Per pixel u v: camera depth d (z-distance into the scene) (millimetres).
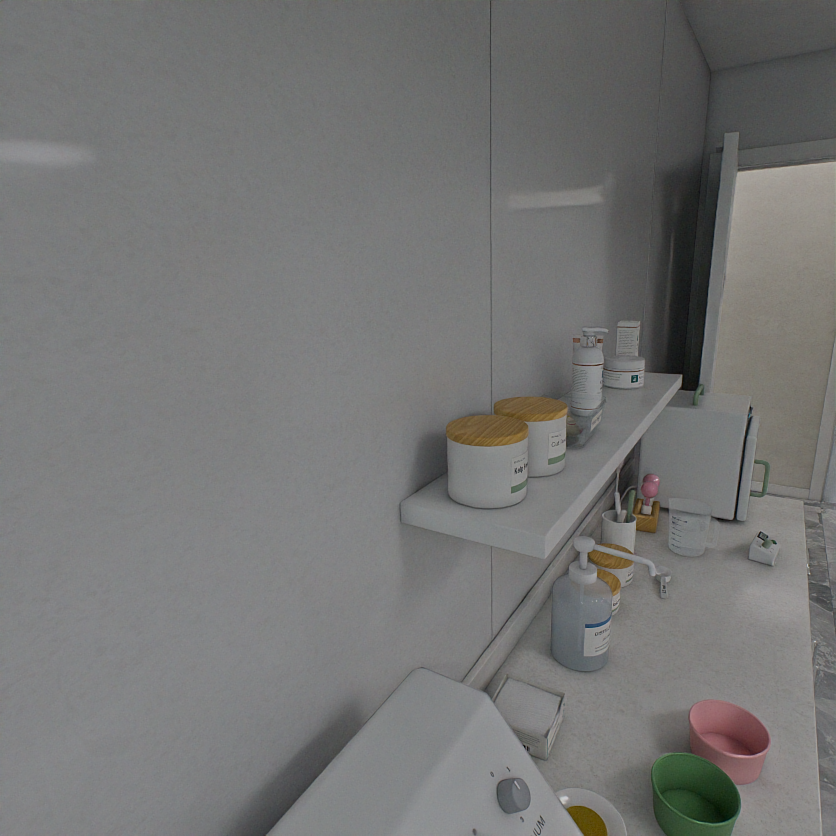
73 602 391
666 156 1921
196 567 475
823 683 2199
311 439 577
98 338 384
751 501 1747
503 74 841
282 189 506
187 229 431
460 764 534
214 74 435
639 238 1723
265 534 538
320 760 654
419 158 682
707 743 822
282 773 599
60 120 349
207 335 457
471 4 742
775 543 1430
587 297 1336
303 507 579
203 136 434
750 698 981
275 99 488
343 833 461
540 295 1075
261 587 541
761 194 3536
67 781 402
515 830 532
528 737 878
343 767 521
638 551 1480
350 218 588
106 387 393
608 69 1267
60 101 348
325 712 651
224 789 531
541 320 1095
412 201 680
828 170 3333
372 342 645
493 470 684
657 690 1007
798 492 3827
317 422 582
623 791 820
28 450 356
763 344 3732
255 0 459
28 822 383
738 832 757
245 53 457
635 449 2054
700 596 1276
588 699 993
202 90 428
